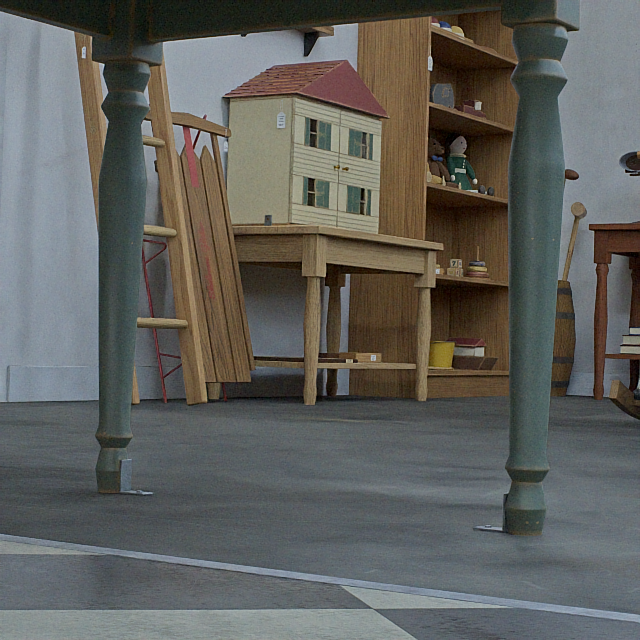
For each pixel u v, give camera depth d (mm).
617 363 7226
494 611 1249
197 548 1568
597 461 2981
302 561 1500
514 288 1770
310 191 5531
